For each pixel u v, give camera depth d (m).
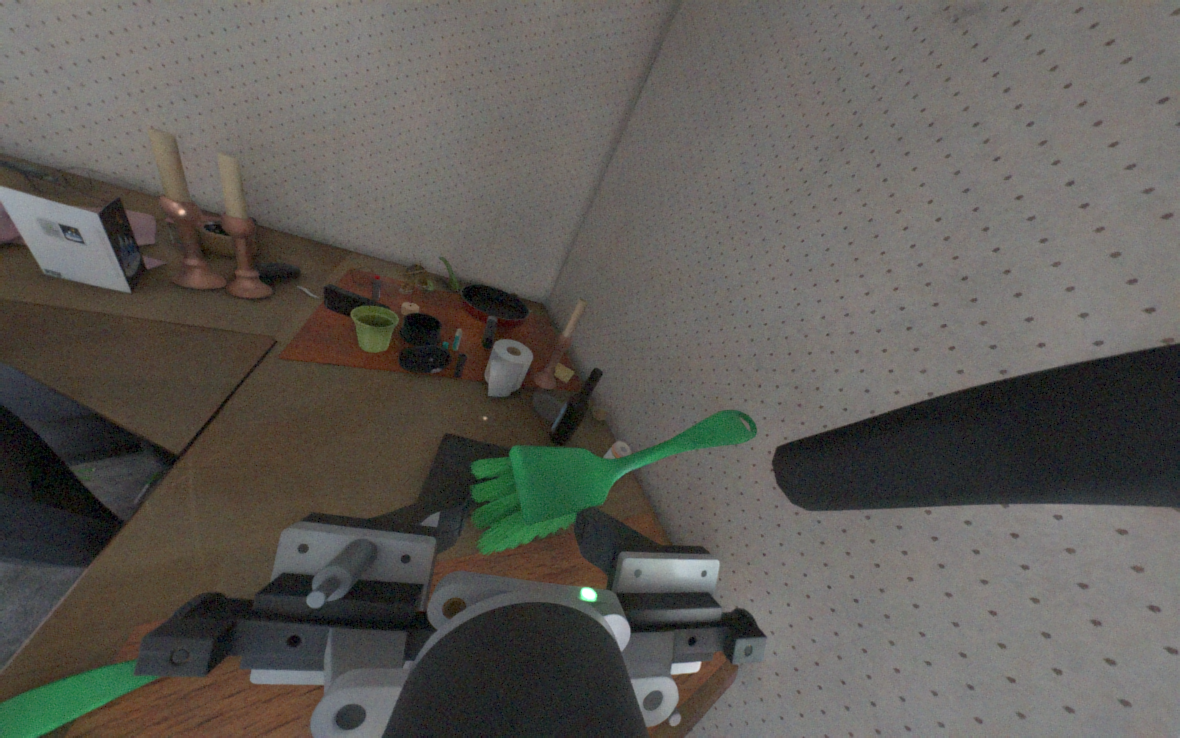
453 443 0.507
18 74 0.499
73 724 0.173
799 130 0.481
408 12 0.657
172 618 0.055
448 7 0.676
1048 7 0.265
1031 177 0.267
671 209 0.745
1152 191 0.212
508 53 0.777
